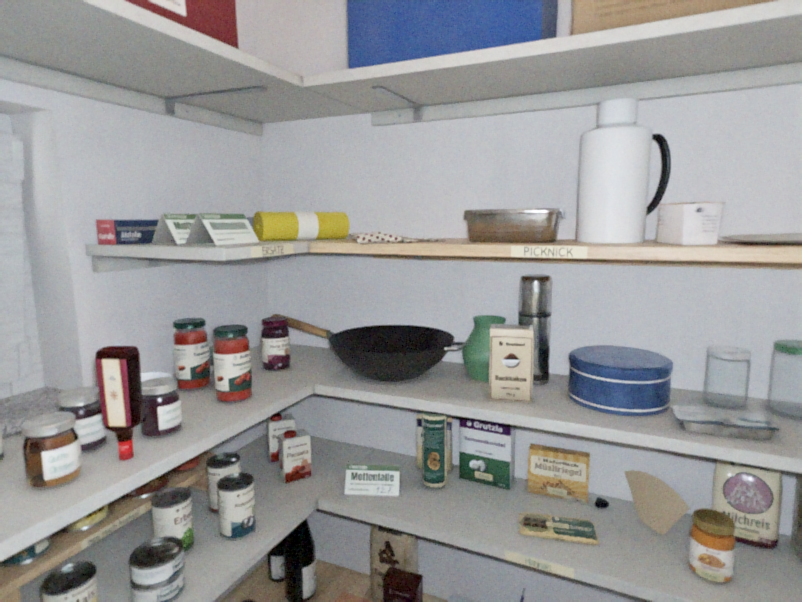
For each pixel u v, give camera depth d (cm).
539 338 114.6
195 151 129.2
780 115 100.0
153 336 121.2
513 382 104.7
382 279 140.2
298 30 140.1
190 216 106.8
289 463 129.1
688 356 112.1
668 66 96.7
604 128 95.5
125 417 79.5
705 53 89.7
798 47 88.2
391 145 133.6
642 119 109.4
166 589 89.8
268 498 122.8
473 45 99.4
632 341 116.2
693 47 86.3
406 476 132.4
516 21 95.8
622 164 95.0
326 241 115.8
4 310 100.3
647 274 113.0
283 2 140.8
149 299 119.6
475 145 124.6
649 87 106.2
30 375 109.3
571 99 112.5
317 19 137.3
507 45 97.1
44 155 101.5
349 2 108.9
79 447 76.6
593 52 87.5
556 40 86.6
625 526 111.3
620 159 94.9
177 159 124.5
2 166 95.1
